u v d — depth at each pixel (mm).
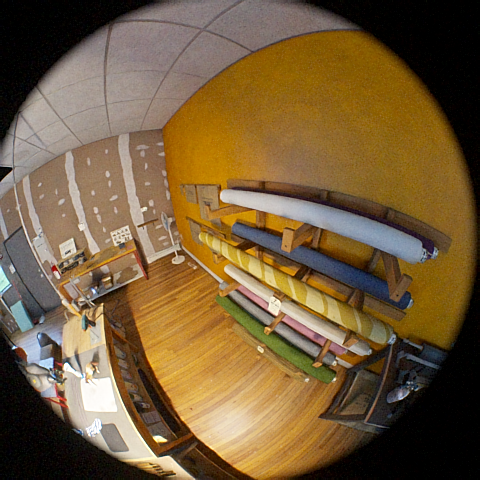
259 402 734
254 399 775
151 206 2718
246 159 1076
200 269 2814
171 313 1865
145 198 2568
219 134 1169
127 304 1928
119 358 813
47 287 1120
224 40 287
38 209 826
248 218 1339
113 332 895
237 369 1129
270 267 695
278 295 585
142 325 1607
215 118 1105
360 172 492
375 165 403
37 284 872
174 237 3350
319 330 655
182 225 2941
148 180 2476
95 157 1504
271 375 1012
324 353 546
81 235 1759
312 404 555
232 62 582
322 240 840
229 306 1272
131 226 2534
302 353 756
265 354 1071
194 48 344
